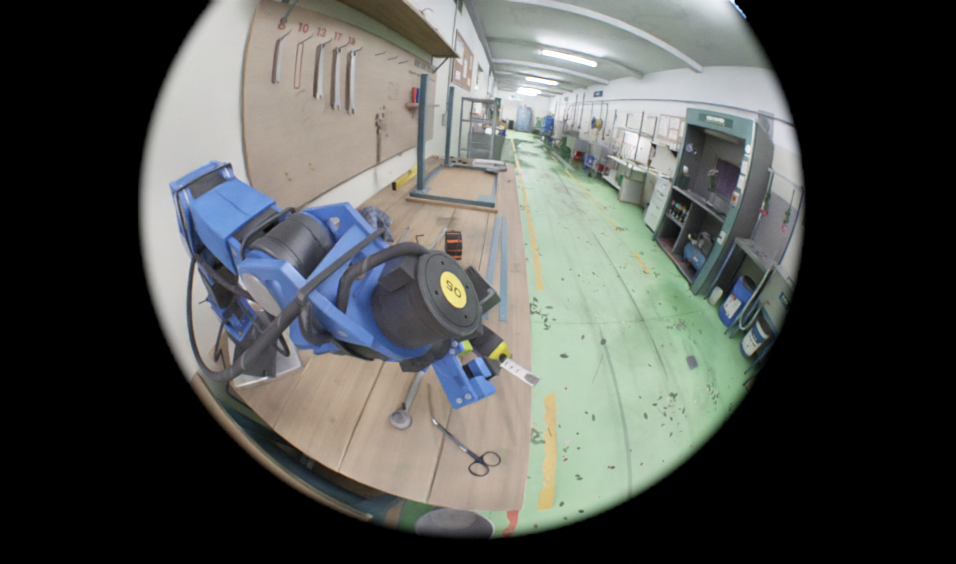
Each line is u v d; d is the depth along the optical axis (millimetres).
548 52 3788
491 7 2343
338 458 126
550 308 1509
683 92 2250
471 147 3446
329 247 142
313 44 417
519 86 11146
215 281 138
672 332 1110
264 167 391
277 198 453
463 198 1049
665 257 2124
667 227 2404
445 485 126
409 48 1065
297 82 423
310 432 150
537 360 1108
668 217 2343
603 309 1471
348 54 592
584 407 765
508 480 137
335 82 563
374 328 111
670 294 1522
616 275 1857
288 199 498
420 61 1222
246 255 89
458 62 2194
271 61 303
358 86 718
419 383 302
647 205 3049
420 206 976
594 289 1692
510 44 3827
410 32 886
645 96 3527
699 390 509
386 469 137
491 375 184
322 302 89
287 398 190
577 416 721
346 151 752
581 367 1027
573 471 393
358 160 846
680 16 886
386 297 116
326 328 93
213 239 83
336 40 503
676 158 2709
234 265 95
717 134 1286
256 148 351
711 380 510
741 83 838
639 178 3975
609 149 4846
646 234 2677
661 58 2214
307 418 174
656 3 951
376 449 169
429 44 1128
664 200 2440
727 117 1009
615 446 460
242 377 157
